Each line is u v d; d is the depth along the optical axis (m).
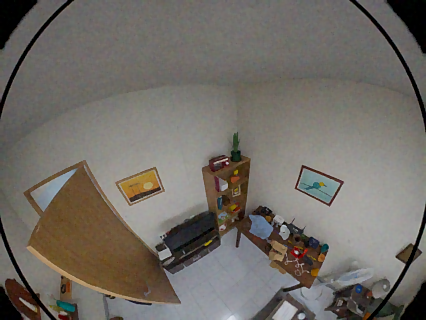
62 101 0.315
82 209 0.508
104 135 0.759
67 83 0.218
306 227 1.114
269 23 0.178
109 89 0.528
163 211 1.403
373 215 0.432
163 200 1.348
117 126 0.803
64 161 0.582
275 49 0.334
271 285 1.145
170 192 1.369
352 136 0.531
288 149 1.088
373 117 0.343
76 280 0.191
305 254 0.930
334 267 0.765
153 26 0.170
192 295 1.156
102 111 0.681
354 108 0.448
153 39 0.230
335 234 0.784
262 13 0.143
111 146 0.827
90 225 0.520
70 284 0.411
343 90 0.465
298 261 0.890
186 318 0.847
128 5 0.074
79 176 0.601
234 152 1.588
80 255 0.301
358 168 0.541
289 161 1.122
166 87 0.914
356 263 0.439
